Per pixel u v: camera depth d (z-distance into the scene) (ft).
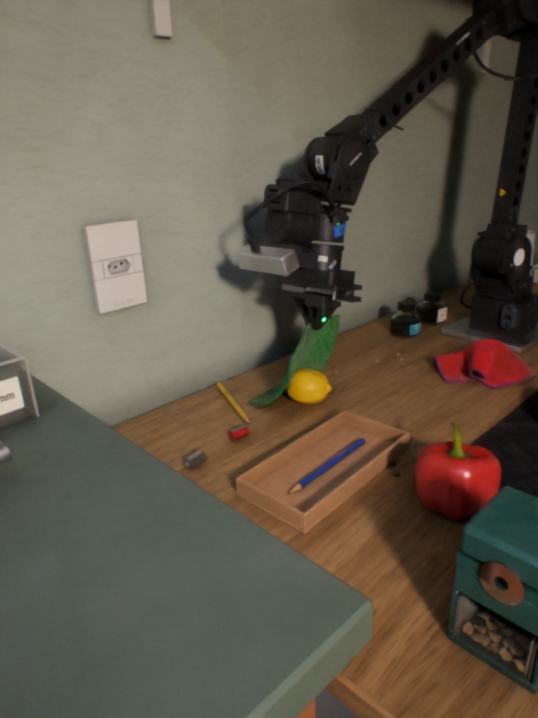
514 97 2.961
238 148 2.722
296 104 2.922
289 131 2.935
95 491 1.276
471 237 4.741
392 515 1.859
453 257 4.600
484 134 4.449
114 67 2.185
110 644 0.882
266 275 3.084
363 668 1.328
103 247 2.310
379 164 3.564
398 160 3.701
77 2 2.028
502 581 1.242
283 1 2.692
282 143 2.921
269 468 2.085
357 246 3.617
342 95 3.156
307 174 2.444
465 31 2.537
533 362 3.043
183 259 2.655
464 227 4.605
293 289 2.503
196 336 2.834
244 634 0.891
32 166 2.060
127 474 1.337
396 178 3.737
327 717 3.302
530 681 1.254
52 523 1.173
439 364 2.932
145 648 0.873
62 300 2.275
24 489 1.294
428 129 3.862
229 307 2.946
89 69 2.119
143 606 0.953
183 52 2.381
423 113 3.770
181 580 1.006
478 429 2.378
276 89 2.800
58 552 1.088
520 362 2.818
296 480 2.048
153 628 0.909
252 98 2.706
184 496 1.246
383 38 3.283
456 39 2.522
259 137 2.800
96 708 0.783
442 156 4.082
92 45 2.104
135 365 2.612
